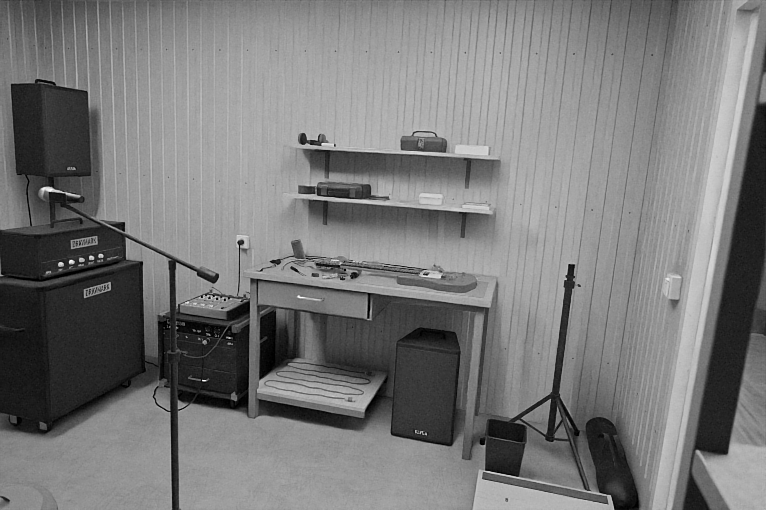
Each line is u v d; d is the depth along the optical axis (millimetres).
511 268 3230
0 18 3480
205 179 3661
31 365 2751
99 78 3739
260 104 3471
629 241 3031
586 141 3003
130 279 3282
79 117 3507
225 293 3760
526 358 3289
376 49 3223
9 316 2736
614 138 2970
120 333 3246
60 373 2839
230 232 3678
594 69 2937
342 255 3495
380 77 3245
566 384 3258
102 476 2546
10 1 3533
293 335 3616
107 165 3845
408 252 3372
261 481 2581
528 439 3129
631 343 2992
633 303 3048
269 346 3531
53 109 3310
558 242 3130
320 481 2609
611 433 2966
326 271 3119
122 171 3814
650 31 2842
